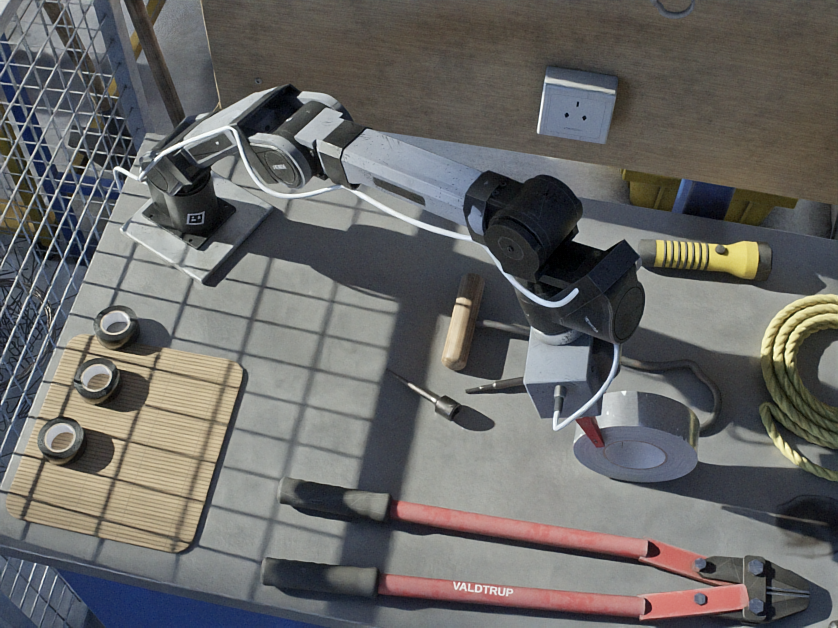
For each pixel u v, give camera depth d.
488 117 1.337
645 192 1.690
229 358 1.306
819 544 1.181
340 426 1.259
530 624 1.134
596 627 1.132
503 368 1.303
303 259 1.386
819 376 1.300
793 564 1.169
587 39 1.199
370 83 1.326
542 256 0.909
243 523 1.193
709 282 1.373
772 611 1.122
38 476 1.214
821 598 1.148
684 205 1.455
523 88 1.283
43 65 2.755
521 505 1.208
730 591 1.129
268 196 1.441
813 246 1.407
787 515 1.201
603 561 1.173
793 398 1.259
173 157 1.240
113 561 1.165
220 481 1.220
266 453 1.239
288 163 1.050
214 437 1.245
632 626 1.133
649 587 1.156
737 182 1.346
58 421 1.231
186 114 2.659
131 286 1.361
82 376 1.264
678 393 1.286
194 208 1.345
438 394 1.283
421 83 1.309
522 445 1.248
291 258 1.387
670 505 1.208
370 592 1.126
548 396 1.015
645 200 1.711
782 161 1.297
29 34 2.820
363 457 1.238
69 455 1.208
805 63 1.160
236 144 1.134
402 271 1.377
